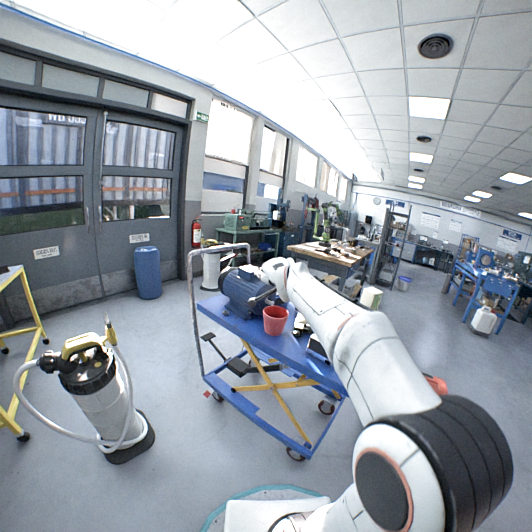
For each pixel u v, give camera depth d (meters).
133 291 2.565
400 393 0.124
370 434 0.114
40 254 1.451
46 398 0.816
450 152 2.807
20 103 0.813
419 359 1.793
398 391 0.126
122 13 0.777
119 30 0.937
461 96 1.322
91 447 0.688
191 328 2.010
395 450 0.086
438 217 6.791
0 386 0.704
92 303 2.067
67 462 0.557
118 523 0.422
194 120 2.364
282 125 3.763
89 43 0.943
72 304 1.890
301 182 5.273
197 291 2.865
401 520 0.059
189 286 1.027
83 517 0.386
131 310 2.117
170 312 2.232
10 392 0.712
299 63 1.671
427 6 0.597
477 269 2.731
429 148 3.037
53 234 1.531
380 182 7.656
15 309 1.287
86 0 0.576
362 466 0.104
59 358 0.521
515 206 3.784
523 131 1.257
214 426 1.055
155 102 1.908
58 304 1.732
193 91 2.133
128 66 1.355
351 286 2.643
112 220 2.105
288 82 2.114
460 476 0.055
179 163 2.586
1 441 0.462
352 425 1.124
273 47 1.424
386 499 0.074
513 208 4.026
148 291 2.381
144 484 0.622
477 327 2.257
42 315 1.568
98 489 0.515
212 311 0.950
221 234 3.567
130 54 1.260
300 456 0.854
